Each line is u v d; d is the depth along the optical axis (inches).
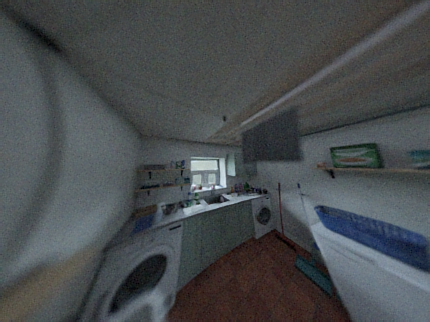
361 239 41.25
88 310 37.93
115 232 42.64
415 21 13.16
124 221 48.39
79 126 23.97
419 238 38.55
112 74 25.66
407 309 36.78
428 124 43.46
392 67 29.28
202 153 83.55
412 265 37.21
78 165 23.37
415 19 13.19
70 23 19.85
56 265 15.29
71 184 22.52
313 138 62.27
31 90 18.91
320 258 62.23
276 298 48.76
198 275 54.16
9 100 16.93
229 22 17.92
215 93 29.15
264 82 26.72
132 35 19.54
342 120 53.83
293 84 16.08
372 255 38.27
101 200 30.87
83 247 29.48
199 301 47.58
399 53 15.52
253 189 94.26
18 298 13.07
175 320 44.84
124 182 42.66
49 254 22.80
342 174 53.98
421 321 36.06
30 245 19.88
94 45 21.51
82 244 28.84
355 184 51.61
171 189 68.98
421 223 44.61
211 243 56.84
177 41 19.50
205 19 17.65
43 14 19.75
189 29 18.39
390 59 15.77
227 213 63.51
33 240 19.95
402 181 45.34
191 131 58.51
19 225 18.06
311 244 66.41
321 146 59.45
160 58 21.68
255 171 95.68
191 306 46.79
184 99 31.40
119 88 29.00
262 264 58.39
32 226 18.63
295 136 21.77
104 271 38.61
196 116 41.30
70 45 22.24
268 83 27.11
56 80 22.27
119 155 37.82
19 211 17.62
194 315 45.18
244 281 52.13
